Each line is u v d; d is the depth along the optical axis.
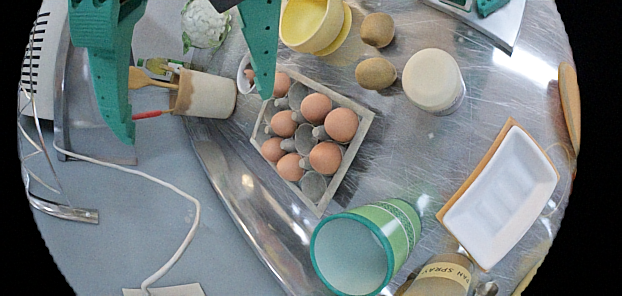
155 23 0.877
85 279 0.103
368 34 0.256
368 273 0.192
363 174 0.286
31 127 0.209
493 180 0.148
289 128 0.341
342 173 0.273
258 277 0.270
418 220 0.207
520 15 0.123
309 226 0.346
